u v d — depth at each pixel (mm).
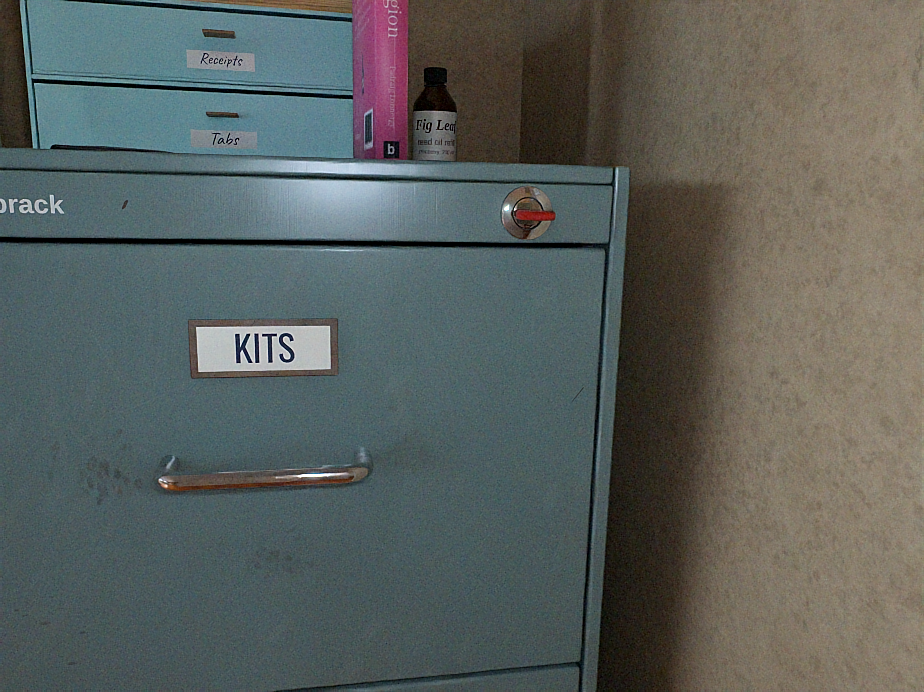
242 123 712
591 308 503
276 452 483
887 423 386
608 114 752
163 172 438
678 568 618
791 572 468
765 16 486
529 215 449
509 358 499
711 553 565
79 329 446
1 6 936
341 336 476
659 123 640
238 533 490
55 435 456
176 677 502
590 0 797
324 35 713
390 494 504
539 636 548
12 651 478
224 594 497
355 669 526
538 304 495
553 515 530
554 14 919
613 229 495
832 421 428
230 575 495
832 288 426
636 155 687
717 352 552
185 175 440
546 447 518
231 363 464
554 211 485
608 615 774
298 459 487
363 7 622
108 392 457
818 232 437
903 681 378
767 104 485
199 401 468
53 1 656
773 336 483
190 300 454
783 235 471
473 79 1059
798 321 457
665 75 627
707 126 561
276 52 707
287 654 514
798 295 457
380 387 487
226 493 483
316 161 451
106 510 471
